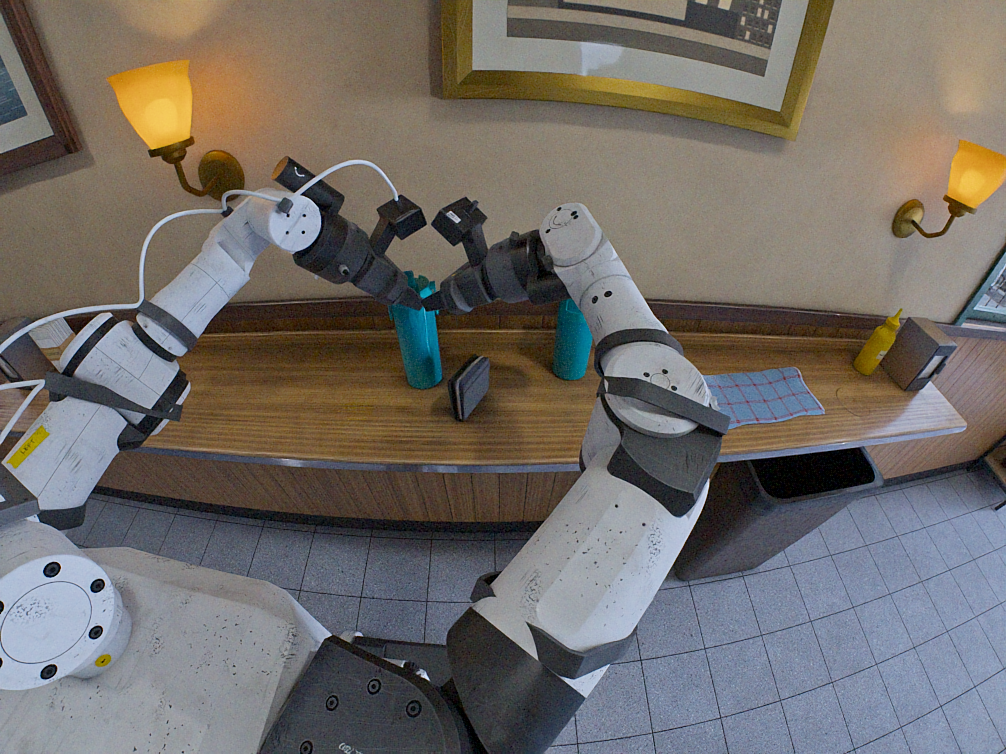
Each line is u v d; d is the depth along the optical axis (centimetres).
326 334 80.8
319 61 47.2
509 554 151.3
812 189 63.6
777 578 140.3
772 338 87.1
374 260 51.4
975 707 84.6
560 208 44.4
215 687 14.7
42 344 63.9
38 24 31.7
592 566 20.1
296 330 82.8
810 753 87.7
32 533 10.6
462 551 151.2
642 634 127.1
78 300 69.8
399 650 105.3
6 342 20.0
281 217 36.9
